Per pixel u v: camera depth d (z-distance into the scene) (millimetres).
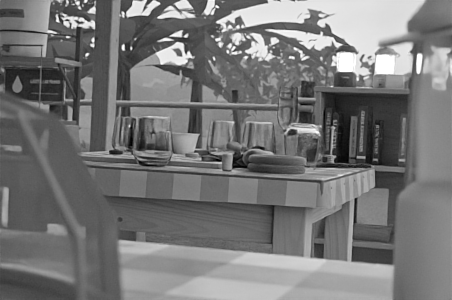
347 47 3266
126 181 1735
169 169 1711
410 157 451
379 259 3457
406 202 419
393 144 3436
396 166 3171
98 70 3870
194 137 2312
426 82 419
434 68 413
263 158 1726
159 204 1803
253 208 1737
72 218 281
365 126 3205
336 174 1805
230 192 1664
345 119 3497
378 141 3196
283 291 476
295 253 1693
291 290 480
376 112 3457
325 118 3265
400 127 3176
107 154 2025
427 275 402
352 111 3488
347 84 3261
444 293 395
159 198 1707
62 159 303
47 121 309
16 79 3986
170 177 1705
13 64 3923
